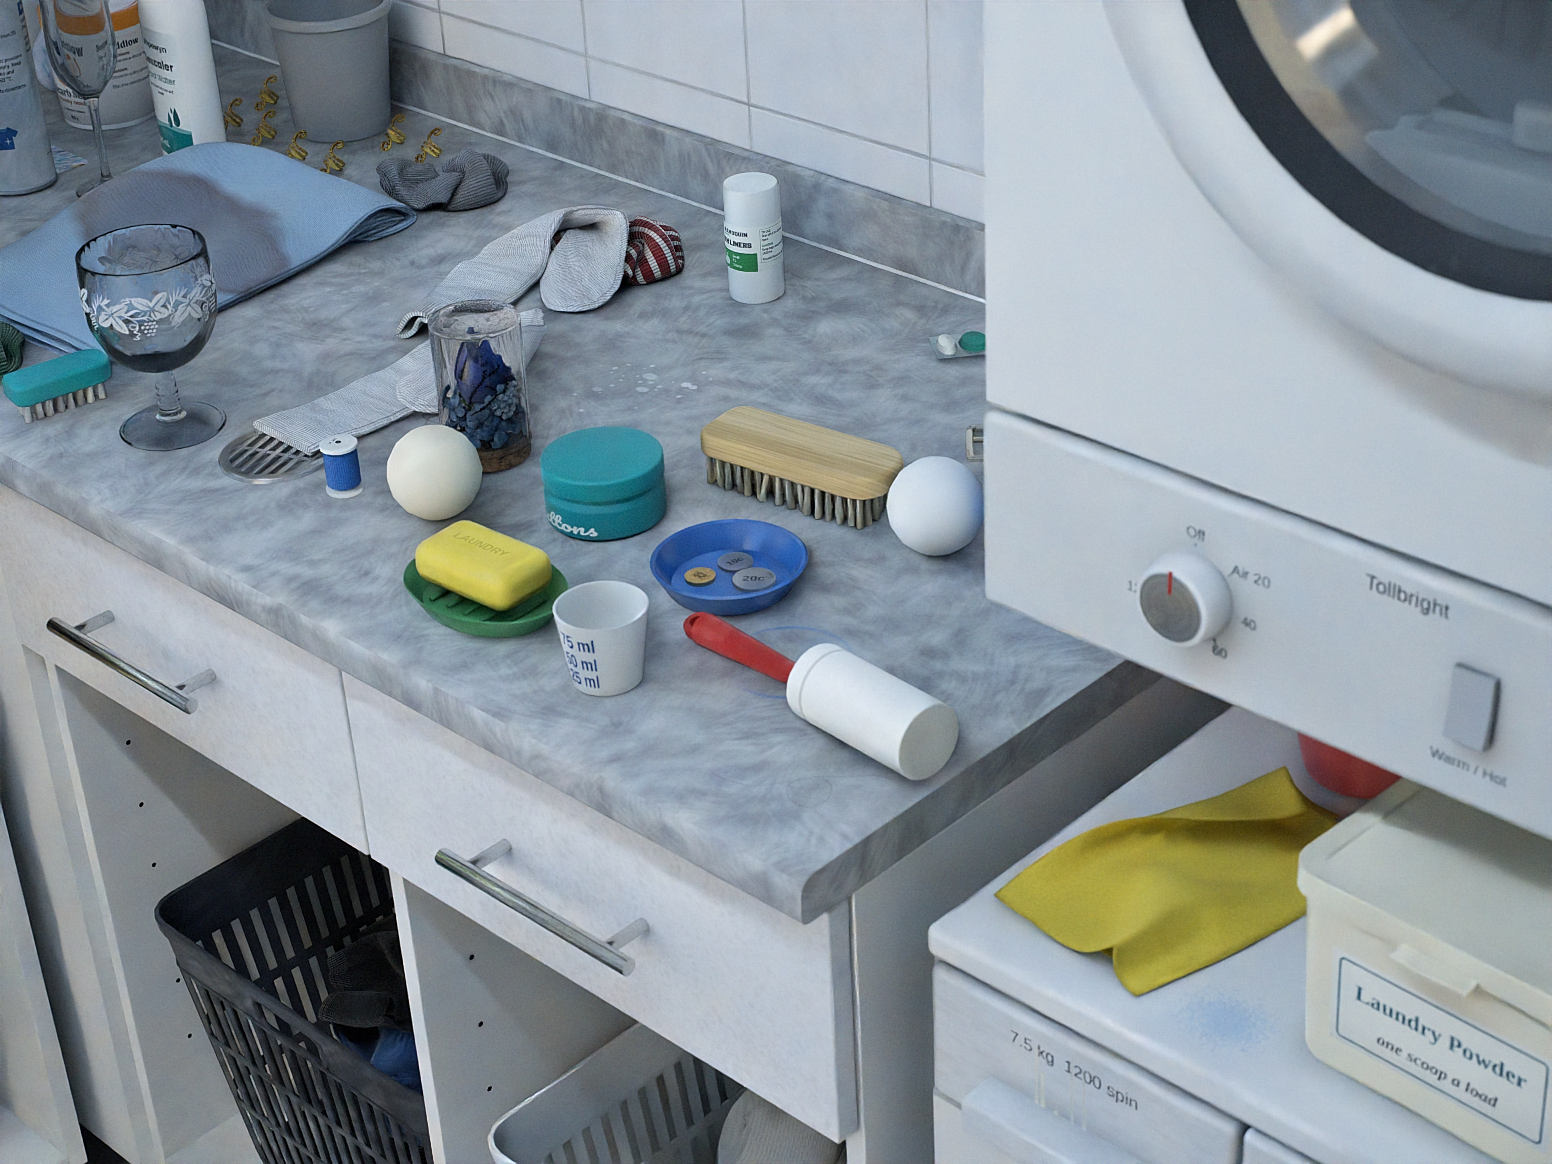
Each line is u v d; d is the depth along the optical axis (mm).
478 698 1655
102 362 2022
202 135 2395
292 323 2140
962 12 2023
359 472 1885
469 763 1724
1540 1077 1285
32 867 2331
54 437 1987
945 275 2132
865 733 1539
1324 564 1272
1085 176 1283
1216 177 1167
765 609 1729
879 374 2012
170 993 2377
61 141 2513
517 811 1706
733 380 2015
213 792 2335
